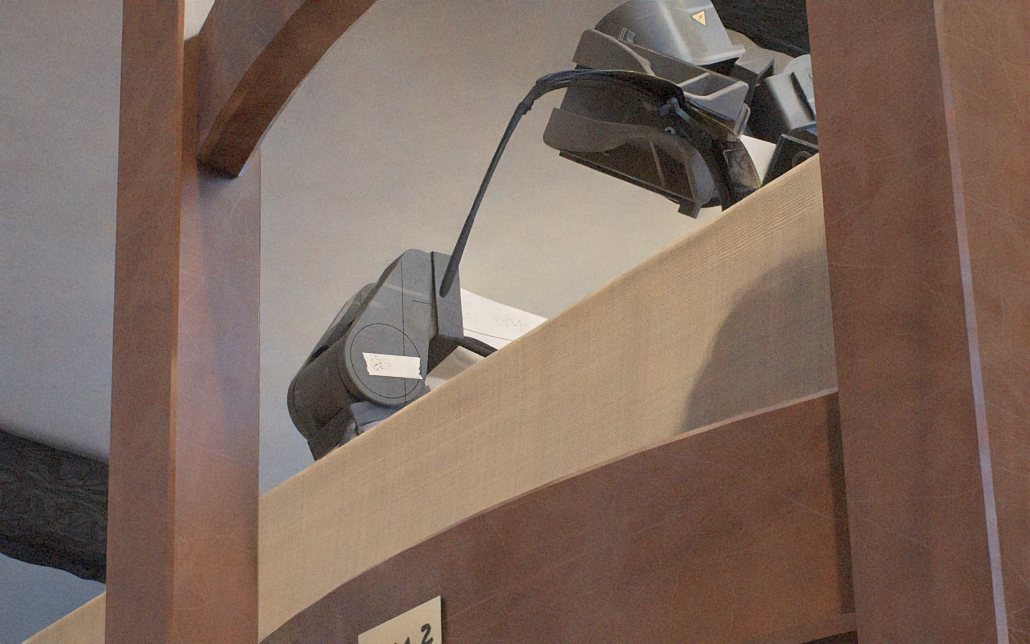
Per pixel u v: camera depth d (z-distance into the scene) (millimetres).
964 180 656
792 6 3730
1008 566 619
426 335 1901
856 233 680
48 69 4359
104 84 4389
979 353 638
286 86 957
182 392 969
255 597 958
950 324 645
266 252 4846
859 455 662
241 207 1012
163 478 959
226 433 974
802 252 871
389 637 785
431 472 1029
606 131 1526
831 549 671
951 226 652
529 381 989
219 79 986
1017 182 667
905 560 641
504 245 4774
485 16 4156
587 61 1552
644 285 942
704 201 1534
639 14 1639
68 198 4719
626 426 926
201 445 966
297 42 932
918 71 674
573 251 4778
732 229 907
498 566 752
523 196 4622
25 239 4857
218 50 993
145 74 1040
